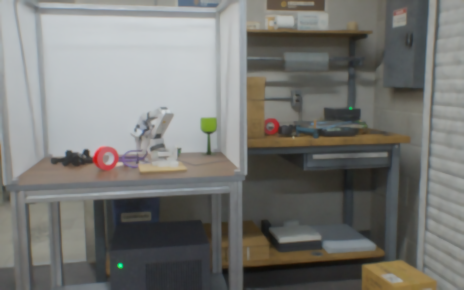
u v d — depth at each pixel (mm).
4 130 1608
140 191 1737
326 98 3342
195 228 2129
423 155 2666
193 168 1920
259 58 3018
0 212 4428
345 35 3170
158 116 1934
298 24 3023
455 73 2433
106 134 2277
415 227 2927
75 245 3514
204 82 2335
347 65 3341
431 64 2570
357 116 3077
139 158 2180
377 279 2371
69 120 2237
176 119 2331
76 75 2217
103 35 2218
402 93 3030
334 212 3464
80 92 2230
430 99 2592
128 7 2208
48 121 2220
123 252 1860
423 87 2739
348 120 3069
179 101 2323
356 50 3339
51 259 2245
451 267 2471
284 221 3181
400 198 3090
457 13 2423
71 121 2239
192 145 2363
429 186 2653
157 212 2640
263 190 3341
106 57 2233
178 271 1912
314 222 3444
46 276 2960
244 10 1706
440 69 2556
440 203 2558
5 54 1676
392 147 2697
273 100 3272
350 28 3148
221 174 1793
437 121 2581
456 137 2428
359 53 3346
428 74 2599
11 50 1750
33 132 2033
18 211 1665
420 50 2707
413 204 2940
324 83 3326
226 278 2907
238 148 1903
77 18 2187
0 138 1604
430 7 2569
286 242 2869
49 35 2174
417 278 2334
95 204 2424
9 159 1618
